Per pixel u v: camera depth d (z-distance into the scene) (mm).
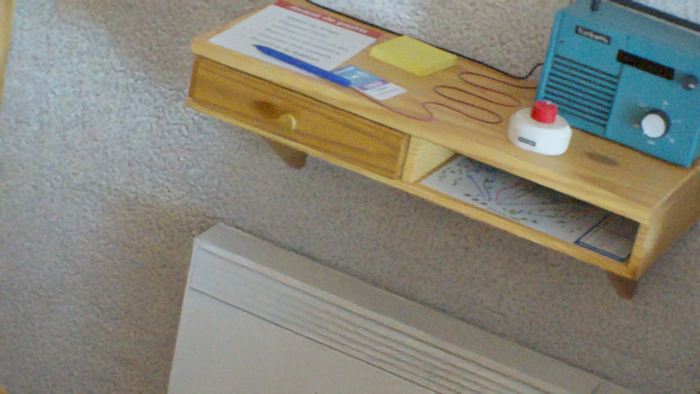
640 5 2412
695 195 2460
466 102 2458
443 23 2610
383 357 2692
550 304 2660
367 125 2411
